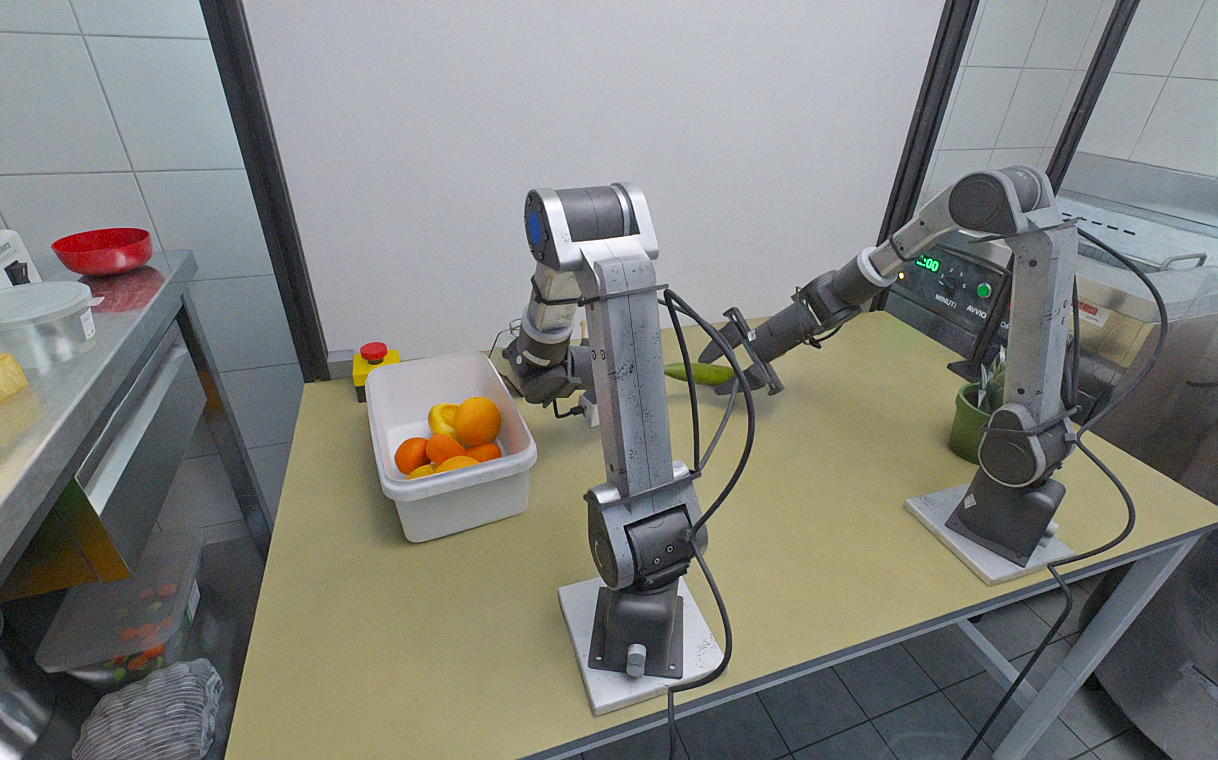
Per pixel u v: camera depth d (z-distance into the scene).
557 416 0.776
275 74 0.767
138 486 0.770
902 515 0.748
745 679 0.548
